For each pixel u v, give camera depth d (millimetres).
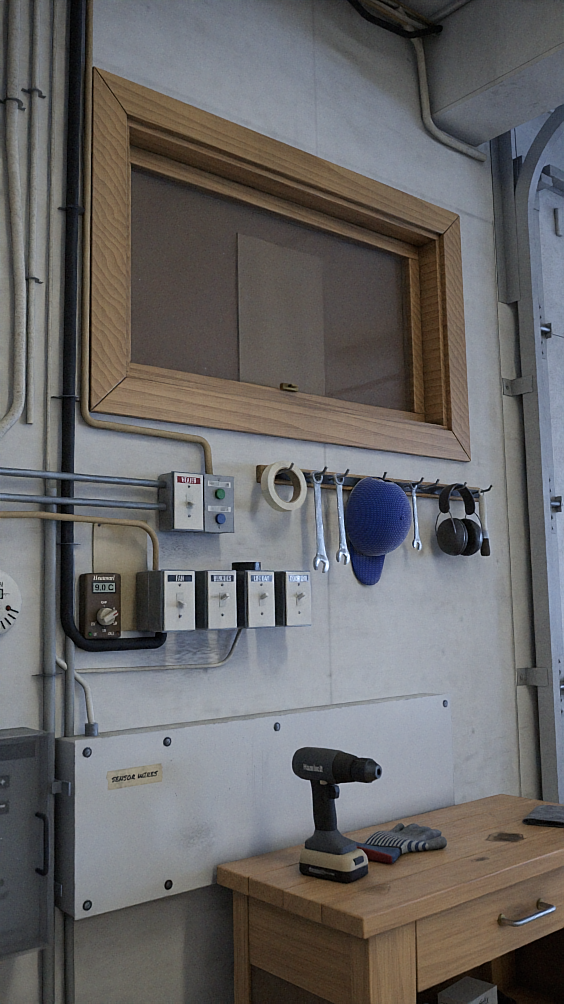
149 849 1644
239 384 2077
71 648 1654
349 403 2305
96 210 1782
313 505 2108
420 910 1498
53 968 1567
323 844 1631
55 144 1759
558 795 2470
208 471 1891
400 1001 1472
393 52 2471
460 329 2508
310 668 2052
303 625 1920
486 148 2715
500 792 2452
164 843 1665
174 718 1805
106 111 1820
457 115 2494
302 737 1906
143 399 1810
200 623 1772
